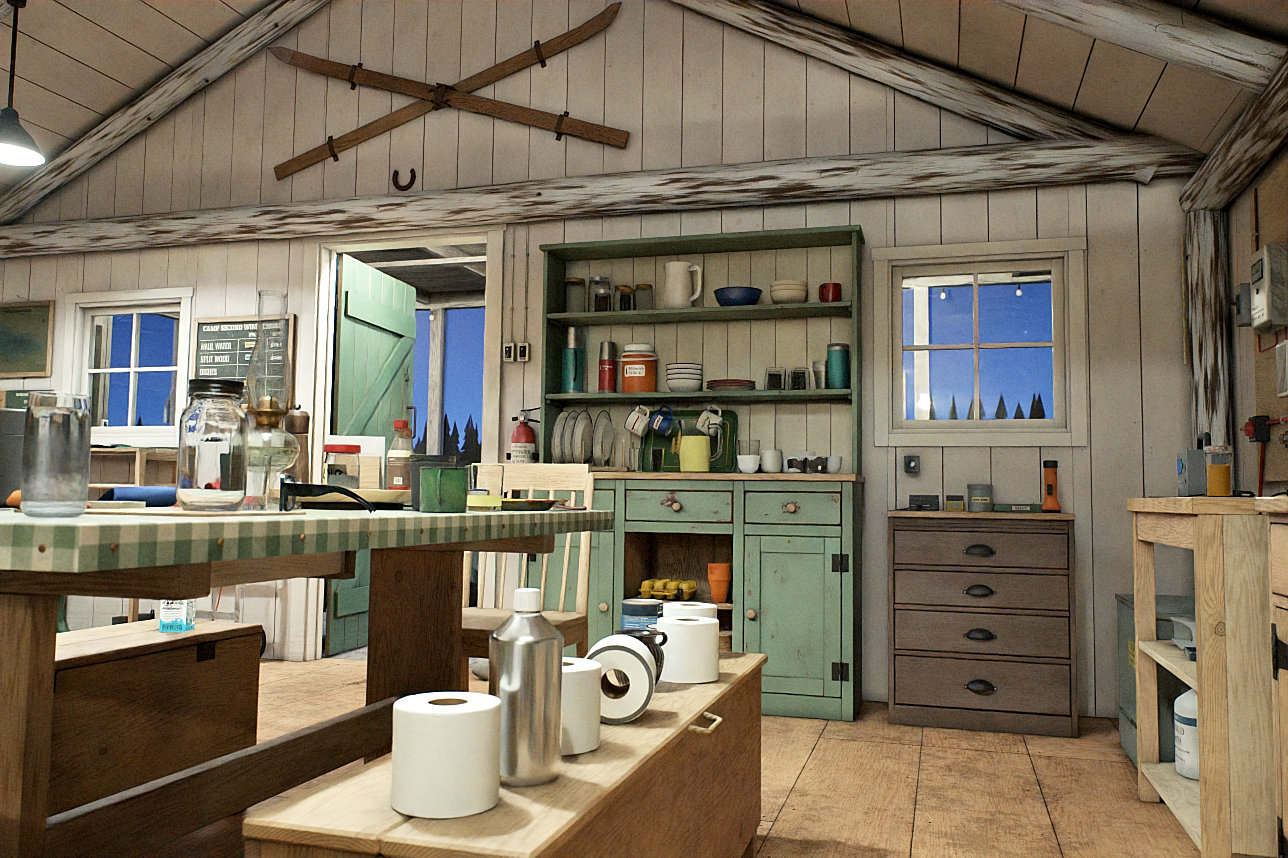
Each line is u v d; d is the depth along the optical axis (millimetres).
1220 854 2012
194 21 4872
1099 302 3859
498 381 4543
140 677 2176
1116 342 3832
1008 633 3496
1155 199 3829
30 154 4225
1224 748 2024
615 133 4446
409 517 1528
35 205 5389
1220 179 3353
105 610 5096
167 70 5091
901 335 4105
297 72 4998
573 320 4325
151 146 5227
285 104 5005
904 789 2774
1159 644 2655
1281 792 1853
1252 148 3037
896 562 3621
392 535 1480
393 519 1483
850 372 4100
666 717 1543
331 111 4924
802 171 4082
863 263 4128
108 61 4866
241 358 4956
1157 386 3780
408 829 1009
